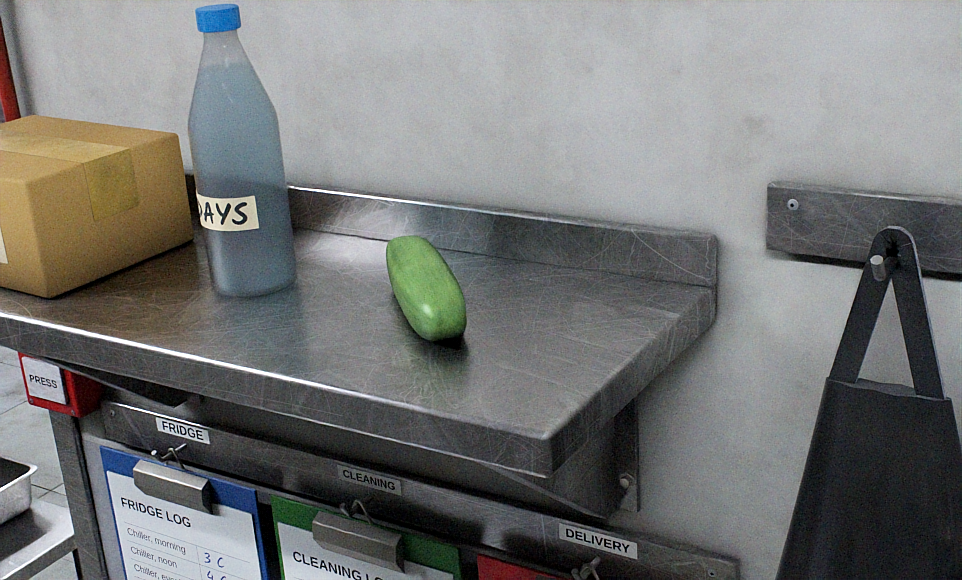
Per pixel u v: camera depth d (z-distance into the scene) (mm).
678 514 1058
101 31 1222
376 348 888
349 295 988
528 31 975
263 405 875
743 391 984
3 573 2735
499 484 1152
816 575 932
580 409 786
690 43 909
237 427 1318
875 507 884
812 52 865
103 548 1523
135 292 1027
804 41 865
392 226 1094
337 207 1120
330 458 1242
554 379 822
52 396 1396
